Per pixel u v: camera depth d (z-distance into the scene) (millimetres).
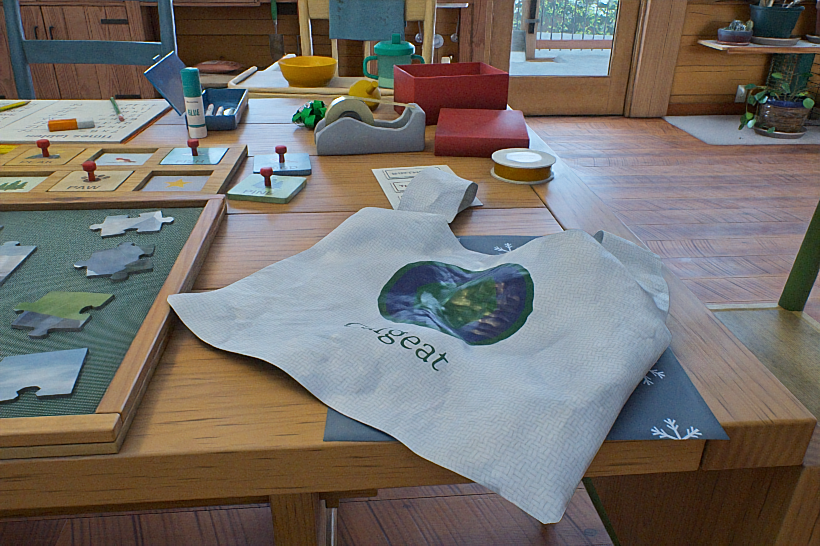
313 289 532
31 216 660
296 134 985
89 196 704
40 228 633
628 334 435
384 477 393
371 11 1661
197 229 612
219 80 3577
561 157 3510
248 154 890
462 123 942
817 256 1078
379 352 437
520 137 878
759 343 1032
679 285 561
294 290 531
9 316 485
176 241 609
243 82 1377
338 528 1274
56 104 1115
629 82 4258
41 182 742
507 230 664
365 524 1283
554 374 413
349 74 4081
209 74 3604
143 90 3458
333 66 1334
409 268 555
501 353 450
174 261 571
